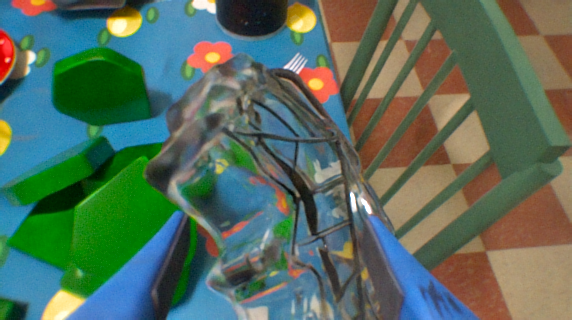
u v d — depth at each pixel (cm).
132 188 33.9
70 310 36.2
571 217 131.4
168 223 12.0
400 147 142.8
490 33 43.7
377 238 11.9
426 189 134.2
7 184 37.1
